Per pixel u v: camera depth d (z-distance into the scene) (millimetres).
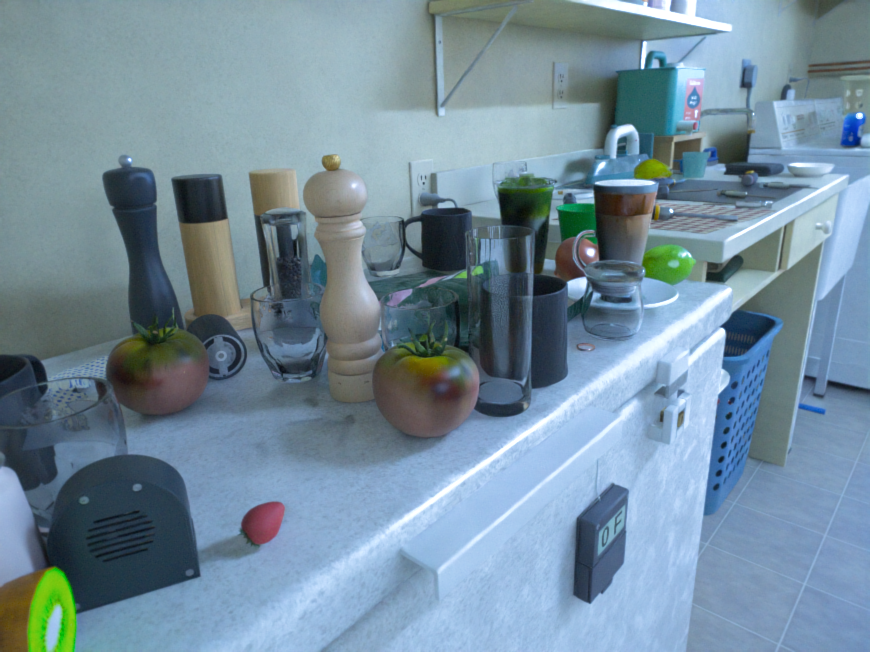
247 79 945
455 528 425
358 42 1089
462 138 1348
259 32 945
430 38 1218
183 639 321
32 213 765
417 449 492
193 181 715
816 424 2185
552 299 567
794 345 1826
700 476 958
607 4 1218
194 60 879
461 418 489
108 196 672
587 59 1674
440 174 1284
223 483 457
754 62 2728
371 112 1142
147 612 340
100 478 330
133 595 350
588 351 672
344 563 376
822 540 1617
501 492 462
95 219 821
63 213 791
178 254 916
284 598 348
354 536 394
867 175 1928
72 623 316
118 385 530
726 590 1465
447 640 483
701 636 1343
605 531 637
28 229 765
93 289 836
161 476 348
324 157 523
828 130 3027
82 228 811
